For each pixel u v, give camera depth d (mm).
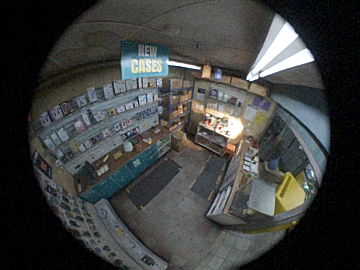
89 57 528
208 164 2539
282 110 1133
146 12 170
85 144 1000
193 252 685
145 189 1800
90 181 977
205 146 3035
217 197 1641
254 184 744
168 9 166
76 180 903
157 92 2209
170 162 2537
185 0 112
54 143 527
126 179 1697
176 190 1874
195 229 1122
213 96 2294
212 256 555
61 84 506
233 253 499
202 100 2789
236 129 2479
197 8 151
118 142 1812
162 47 399
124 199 1488
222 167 2444
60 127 600
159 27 327
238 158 1785
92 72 853
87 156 1220
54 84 402
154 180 2031
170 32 348
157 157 2438
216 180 2102
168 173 2240
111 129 1535
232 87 2032
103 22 139
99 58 721
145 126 2348
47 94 344
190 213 1426
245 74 1672
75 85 714
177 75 2496
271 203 488
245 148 1880
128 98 1625
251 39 262
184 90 2608
